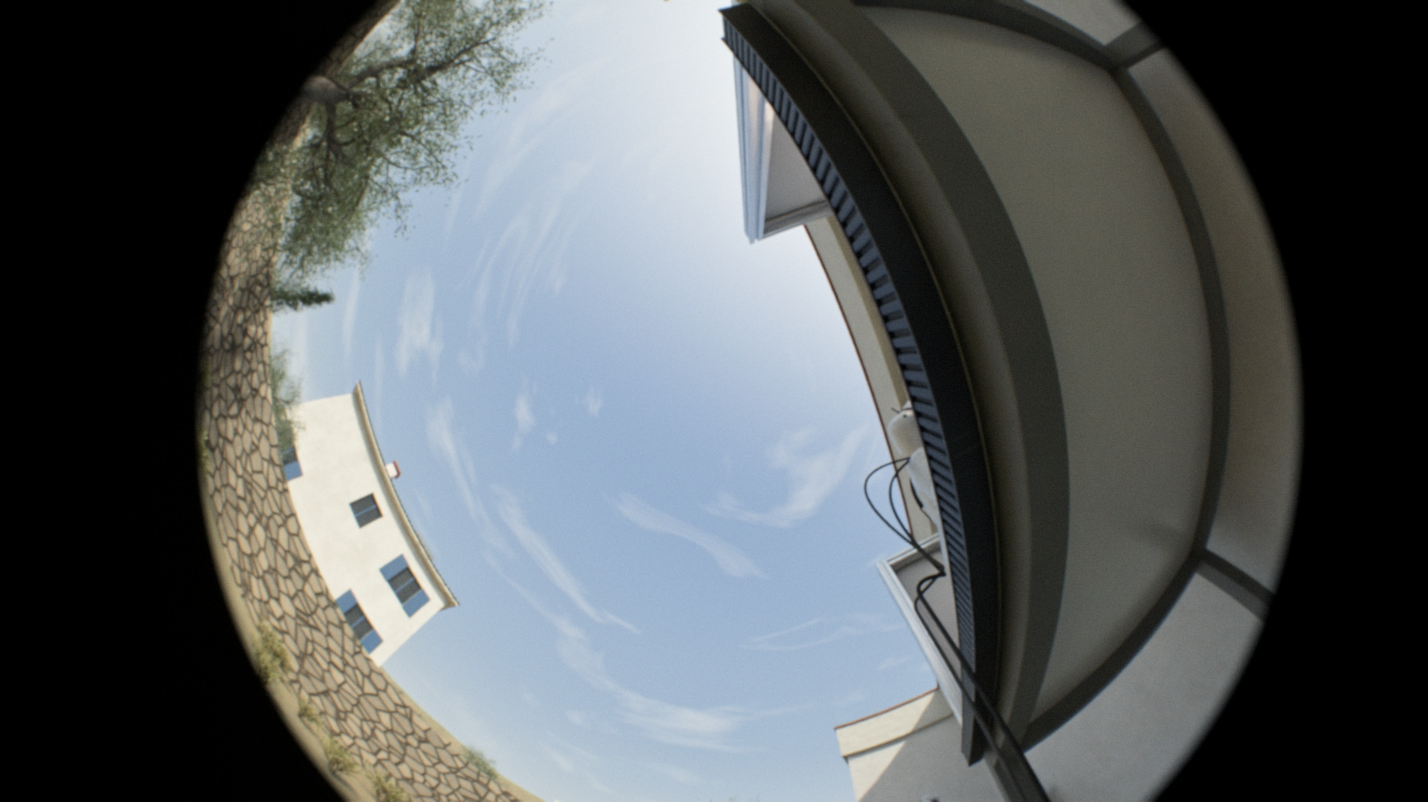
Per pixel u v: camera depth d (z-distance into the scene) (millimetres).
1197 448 224
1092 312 202
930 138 143
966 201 149
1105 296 198
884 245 187
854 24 125
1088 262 194
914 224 194
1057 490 178
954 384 200
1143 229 177
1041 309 158
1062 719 263
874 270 209
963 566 240
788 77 165
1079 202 183
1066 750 690
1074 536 238
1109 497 232
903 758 2925
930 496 481
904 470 2956
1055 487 177
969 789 1877
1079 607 258
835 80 164
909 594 922
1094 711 592
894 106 140
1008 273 156
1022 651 207
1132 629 287
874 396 3072
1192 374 204
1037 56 142
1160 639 343
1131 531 242
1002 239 152
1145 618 279
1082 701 261
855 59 133
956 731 2927
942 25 151
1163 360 204
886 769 2861
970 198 149
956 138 142
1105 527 238
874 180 179
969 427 205
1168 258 179
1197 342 194
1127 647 270
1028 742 272
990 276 157
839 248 2350
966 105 174
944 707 3404
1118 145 156
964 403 202
